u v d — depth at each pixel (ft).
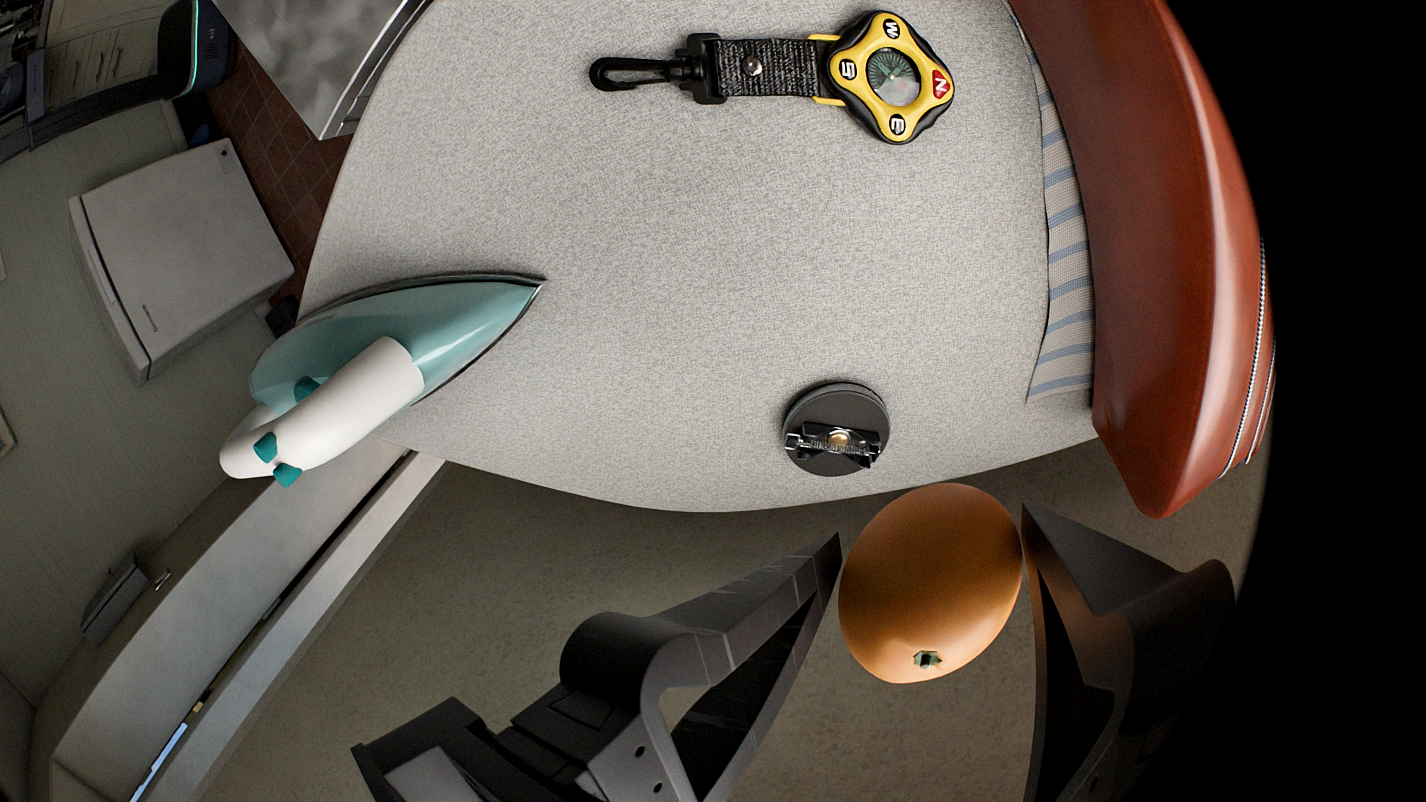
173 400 4.651
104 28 2.038
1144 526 0.274
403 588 1.479
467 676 1.012
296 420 0.591
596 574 1.182
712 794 0.182
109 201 2.919
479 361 0.953
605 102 0.564
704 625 0.229
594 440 0.956
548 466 1.066
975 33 0.272
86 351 3.483
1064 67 0.171
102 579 3.017
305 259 5.298
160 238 3.589
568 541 1.359
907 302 0.543
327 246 0.939
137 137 4.032
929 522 0.221
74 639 2.237
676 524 1.213
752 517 1.095
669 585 1.034
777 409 0.742
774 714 0.228
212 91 4.190
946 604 0.178
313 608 3.453
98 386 3.615
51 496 2.654
